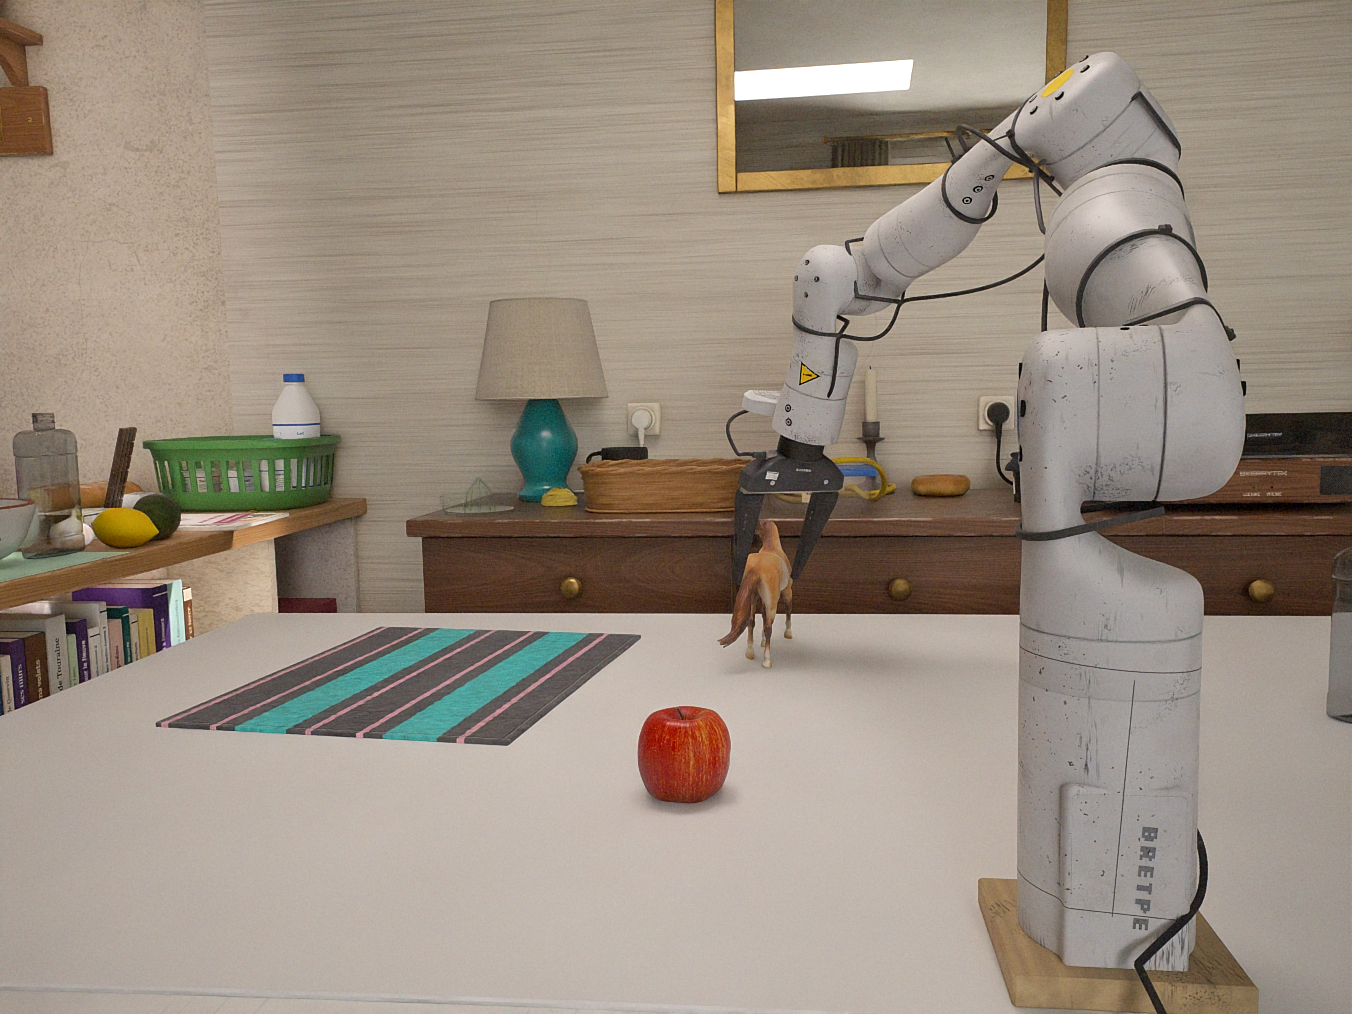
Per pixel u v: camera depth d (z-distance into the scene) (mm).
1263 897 706
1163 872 581
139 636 1607
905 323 2108
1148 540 1644
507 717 1108
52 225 2315
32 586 1344
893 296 1154
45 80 2281
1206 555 1635
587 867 766
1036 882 614
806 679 1245
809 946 652
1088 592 573
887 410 2130
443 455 2259
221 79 2232
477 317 2217
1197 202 2017
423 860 783
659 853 786
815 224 2110
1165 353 561
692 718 902
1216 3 1978
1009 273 2073
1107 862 584
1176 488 573
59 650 1444
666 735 868
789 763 968
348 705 1164
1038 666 601
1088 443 567
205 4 2220
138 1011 607
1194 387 550
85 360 2339
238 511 2059
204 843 824
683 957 642
